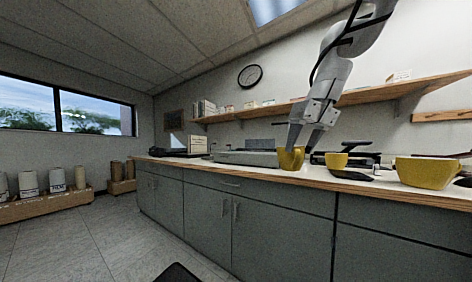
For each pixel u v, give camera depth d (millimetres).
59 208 1219
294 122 270
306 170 492
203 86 1535
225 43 1079
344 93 648
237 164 644
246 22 895
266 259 509
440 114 621
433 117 633
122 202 1469
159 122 2159
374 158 605
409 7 667
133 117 2054
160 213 985
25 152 1201
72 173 1456
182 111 1764
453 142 615
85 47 1137
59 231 963
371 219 336
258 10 812
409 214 300
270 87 1090
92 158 1593
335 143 865
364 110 779
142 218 1147
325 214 392
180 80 1689
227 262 626
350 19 195
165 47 1129
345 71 231
